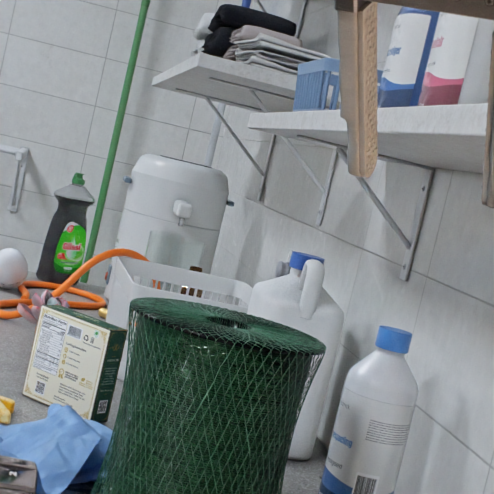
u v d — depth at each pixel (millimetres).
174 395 982
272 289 1493
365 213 1660
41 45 3218
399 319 1405
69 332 1443
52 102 3242
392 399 1148
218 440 982
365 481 1154
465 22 1016
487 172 530
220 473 982
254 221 2537
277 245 2232
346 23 522
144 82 3281
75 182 2538
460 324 1205
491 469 1053
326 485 1178
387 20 1774
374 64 544
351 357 1572
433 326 1283
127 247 2367
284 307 1449
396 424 1154
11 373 1590
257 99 1872
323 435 1625
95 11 3233
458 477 1123
